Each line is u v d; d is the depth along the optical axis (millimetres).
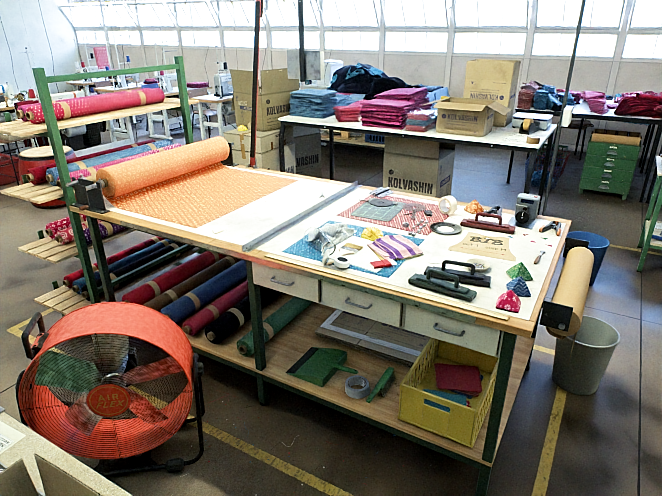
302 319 2836
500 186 5824
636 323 3184
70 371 1860
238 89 4872
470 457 1947
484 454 1908
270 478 2118
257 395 2589
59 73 11844
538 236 2239
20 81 11116
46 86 2460
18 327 3174
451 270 1874
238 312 2715
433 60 7940
